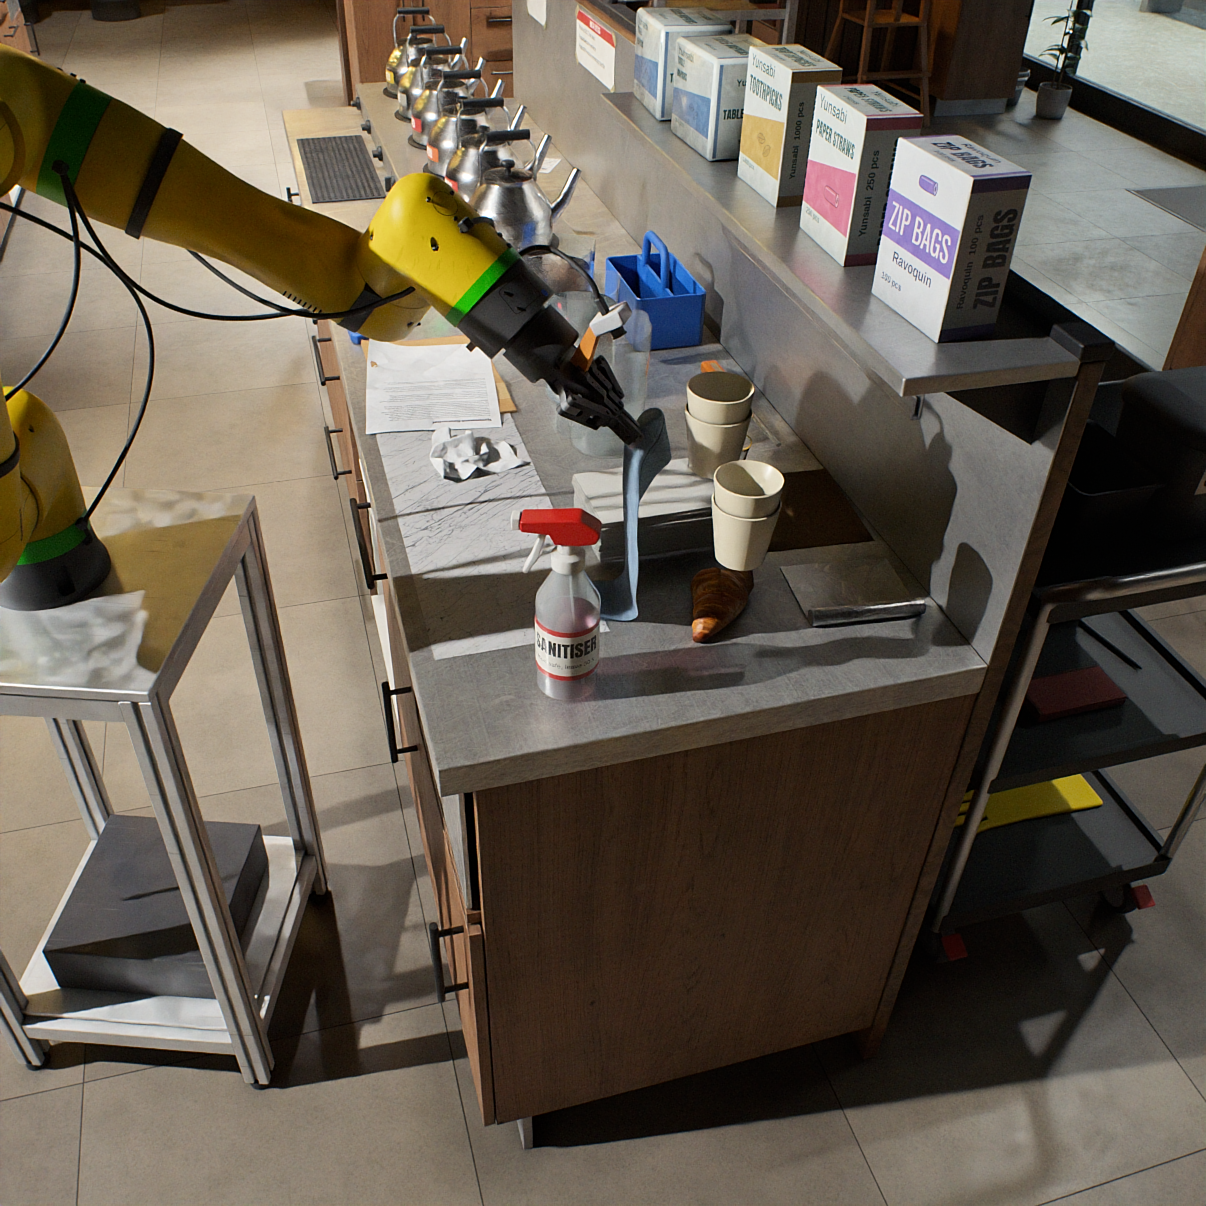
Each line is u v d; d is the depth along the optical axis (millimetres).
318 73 7005
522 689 1314
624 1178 1757
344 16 5728
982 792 1753
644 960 1552
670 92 1700
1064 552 1636
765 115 1418
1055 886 1999
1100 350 1115
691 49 1556
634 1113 1841
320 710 2562
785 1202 1733
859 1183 1758
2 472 1142
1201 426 1554
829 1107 1856
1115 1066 1921
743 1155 1790
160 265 4551
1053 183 5670
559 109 2851
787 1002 1735
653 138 1657
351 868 2217
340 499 3239
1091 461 1710
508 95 5726
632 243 2418
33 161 1094
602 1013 1605
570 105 2748
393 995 2000
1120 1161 1791
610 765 1289
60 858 2214
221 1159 1762
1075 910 2178
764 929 1590
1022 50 6420
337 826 2299
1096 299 4520
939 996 2024
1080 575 1601
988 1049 1943
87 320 4135
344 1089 1860
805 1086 1884
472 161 2296
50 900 2135
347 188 2640
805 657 1370
